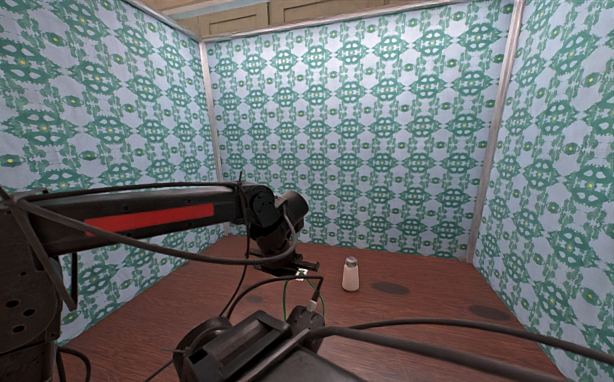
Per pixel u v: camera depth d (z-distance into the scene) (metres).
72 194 0.178
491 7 0.674
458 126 0.778
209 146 1.023
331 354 0.515
